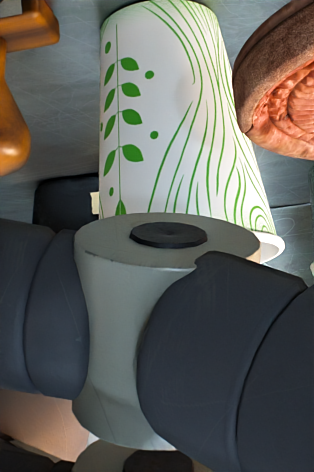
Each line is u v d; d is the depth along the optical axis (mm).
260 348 72
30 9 304
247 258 86
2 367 87
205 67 330
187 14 336
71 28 350
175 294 79
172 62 324
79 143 488
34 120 443
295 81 209
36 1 306
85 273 84
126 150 316
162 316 79
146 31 330
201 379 74
